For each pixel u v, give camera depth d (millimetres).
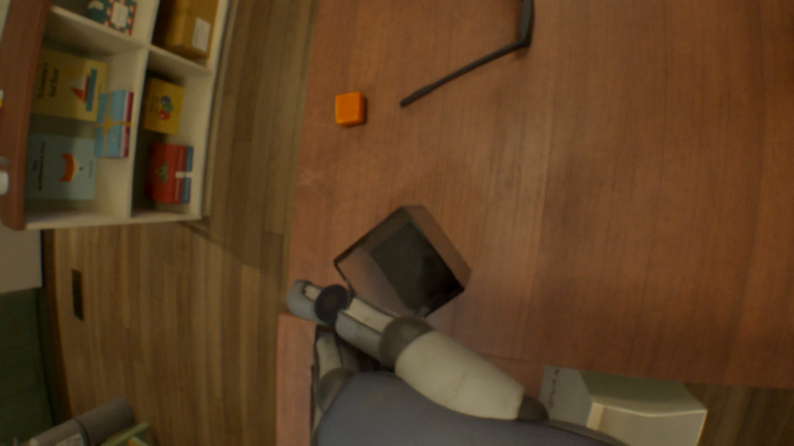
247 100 1473
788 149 241
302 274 377
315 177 369
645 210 283
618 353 292
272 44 1432
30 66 695
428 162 336
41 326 2058
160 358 1702
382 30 344
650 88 277
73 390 2049
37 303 2031
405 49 338
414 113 338
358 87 353
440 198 334
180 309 1632
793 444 891
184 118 1447
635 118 283
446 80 306
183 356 1646
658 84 275
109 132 1050
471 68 295
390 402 93
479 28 317
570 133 300
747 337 256
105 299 1831
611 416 536
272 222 1452
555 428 78
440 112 331
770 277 249
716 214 264
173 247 1627
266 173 1453
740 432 963
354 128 355
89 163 1123
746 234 256
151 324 1707
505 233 319
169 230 1632
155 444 1781
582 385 364
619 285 291
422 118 336
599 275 296
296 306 144
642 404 323
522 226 314
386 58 344
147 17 1057
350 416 94
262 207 1464
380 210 350
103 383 1903
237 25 1485
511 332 319
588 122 295
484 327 326
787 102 238
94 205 1157
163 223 1643
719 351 264
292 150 1415
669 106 273
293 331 365
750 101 250
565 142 301
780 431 912
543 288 310
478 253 326
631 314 289
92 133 1155
